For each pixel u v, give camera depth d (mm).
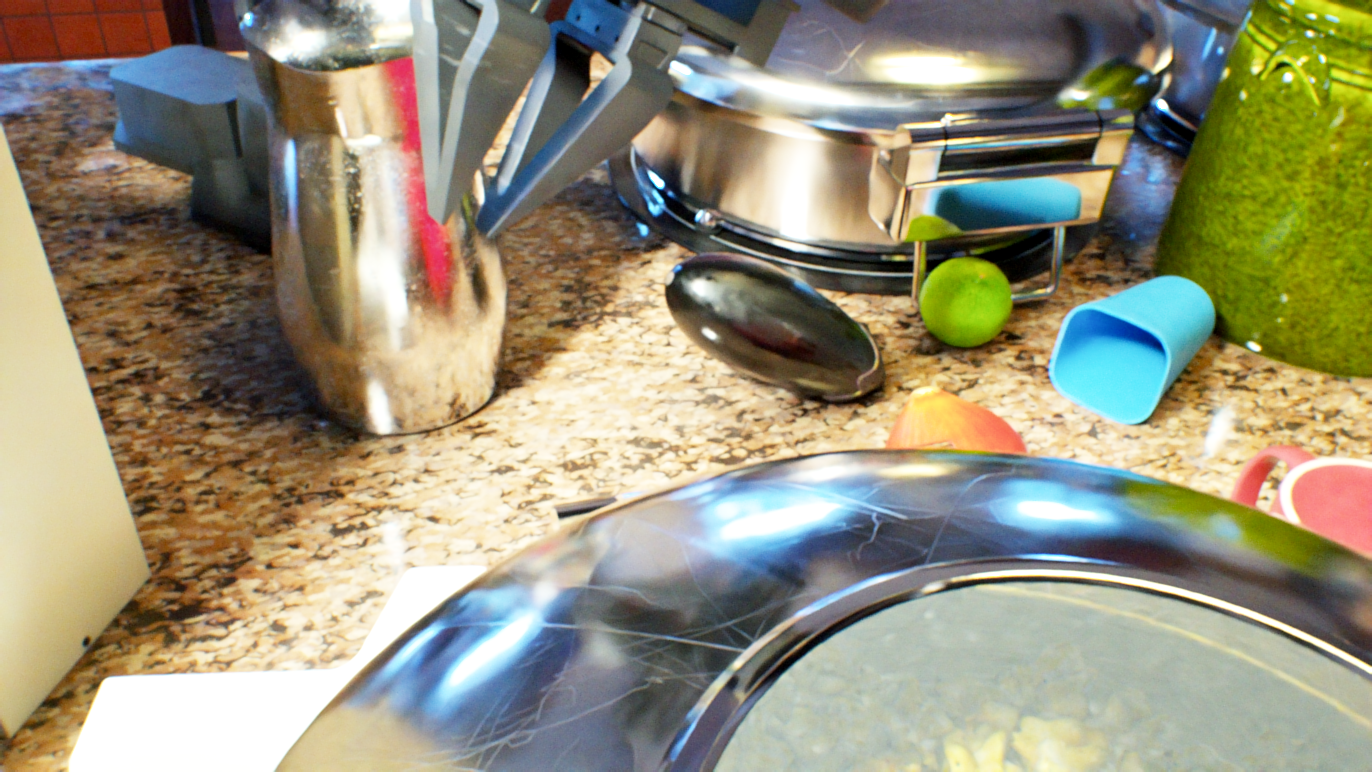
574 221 822
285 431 616
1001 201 700
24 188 819
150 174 846
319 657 495
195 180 823
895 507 318
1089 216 728
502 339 631
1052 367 676
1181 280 698
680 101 717
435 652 292
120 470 585
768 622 272
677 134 780
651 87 364
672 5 363
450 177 358
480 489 587
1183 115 983
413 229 549
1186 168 758
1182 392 689
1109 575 285
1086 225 849
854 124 674
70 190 820
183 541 547
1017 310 755
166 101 837
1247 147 687
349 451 606
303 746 283
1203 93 952
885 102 669
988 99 673
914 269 721
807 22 688
